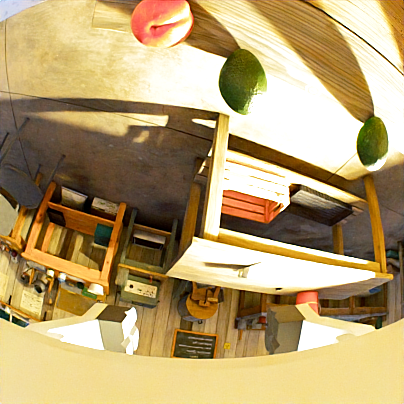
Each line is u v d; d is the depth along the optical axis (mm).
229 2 299
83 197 2655
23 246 2321
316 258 1323
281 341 75
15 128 1883
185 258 1284
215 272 1416
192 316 2422
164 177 2245
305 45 336
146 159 2075
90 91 1542
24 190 1793
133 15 276
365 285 1489
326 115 1466
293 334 75
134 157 2071
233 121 1647
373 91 368
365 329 56
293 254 1293
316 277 1353
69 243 2869
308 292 1601
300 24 307
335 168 1847
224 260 1240
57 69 1383
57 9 994
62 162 2241
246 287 1625
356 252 3081
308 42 330
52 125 1835
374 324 3108
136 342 90
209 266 1341
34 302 2385
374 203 1691
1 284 2304
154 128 1784
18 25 1023
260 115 1572
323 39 318
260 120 1605
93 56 1312
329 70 363
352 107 412
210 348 2745
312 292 1597
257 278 1436
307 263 1239
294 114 1516
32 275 2329
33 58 1285
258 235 2924
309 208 1937
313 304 1550
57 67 1369
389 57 296
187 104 1579
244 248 1184
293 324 75
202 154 1948
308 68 371
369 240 2760
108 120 1757
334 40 313
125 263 2464
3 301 2216
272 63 379
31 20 1019
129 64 1360
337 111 1420
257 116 1582
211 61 1303
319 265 1254
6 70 1338
